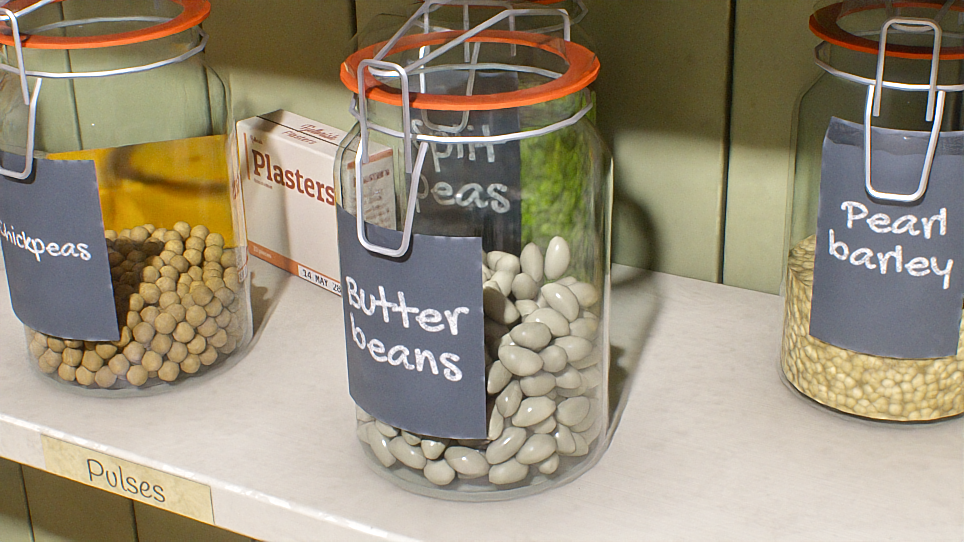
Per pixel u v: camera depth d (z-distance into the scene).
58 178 0.565
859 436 0.571
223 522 0.558
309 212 0.690
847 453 0.560
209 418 0.594
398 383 0.518
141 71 0.563
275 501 0.541
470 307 0.497
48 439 0.589
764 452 0.562
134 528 0.992
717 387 0.609
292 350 0.646
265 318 0.676
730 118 0.680
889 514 0.523
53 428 0.590
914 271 0.542
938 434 0.571
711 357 0.632
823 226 0.554
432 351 0.506
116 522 0.996
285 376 0.625
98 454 0.578
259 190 0.716
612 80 0.690
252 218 0.728
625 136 0.698
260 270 0.724
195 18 0.578
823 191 0.549
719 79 0.664
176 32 0.566
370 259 0.505
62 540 1.034
